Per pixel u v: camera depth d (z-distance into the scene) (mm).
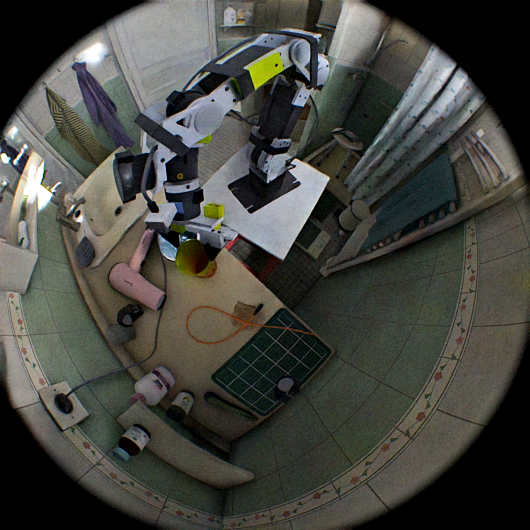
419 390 127
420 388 129
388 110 837
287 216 483
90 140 738
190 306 440
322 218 1442
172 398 372
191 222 263
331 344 493
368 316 434
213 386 392
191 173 221
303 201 498
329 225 1437
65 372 148
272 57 99
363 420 172
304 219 484
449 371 97
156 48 429
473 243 156
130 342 402
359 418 183
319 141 1376
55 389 83
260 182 428
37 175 197
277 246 462
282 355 419
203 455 173
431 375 126
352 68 510
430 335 186
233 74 111
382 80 587
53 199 397
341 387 298
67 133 487
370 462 79
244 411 359
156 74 728
